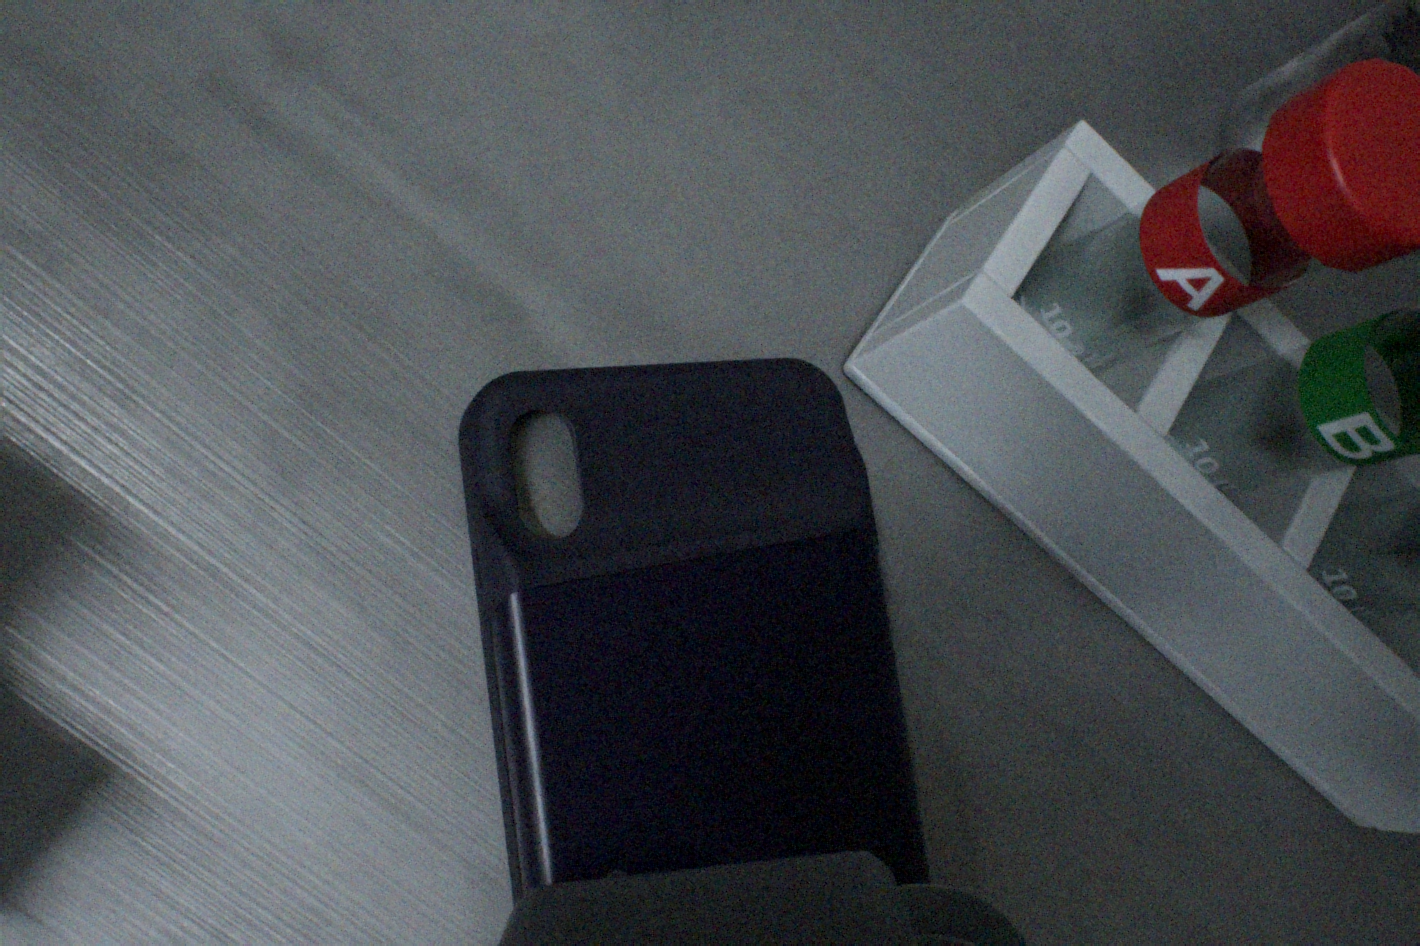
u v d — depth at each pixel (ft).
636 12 0.885
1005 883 0.875
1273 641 0.847
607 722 0.737
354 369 0.771
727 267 0.877
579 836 0.720
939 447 0.898
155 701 0.700
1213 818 0.948
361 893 0.722
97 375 0.717
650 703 0.748
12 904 0.659
